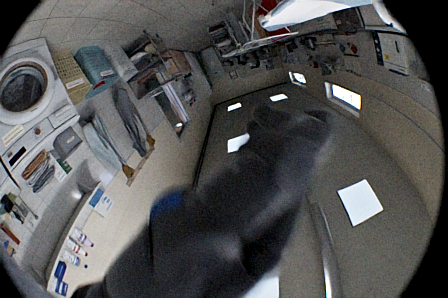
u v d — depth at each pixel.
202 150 3.840
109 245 1.016
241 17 2.150
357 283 0.489
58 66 0.522
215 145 3.926
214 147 3.865
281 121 0.068
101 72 0.998
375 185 1.080
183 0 0.920
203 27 2.227
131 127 1.602
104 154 1.251
